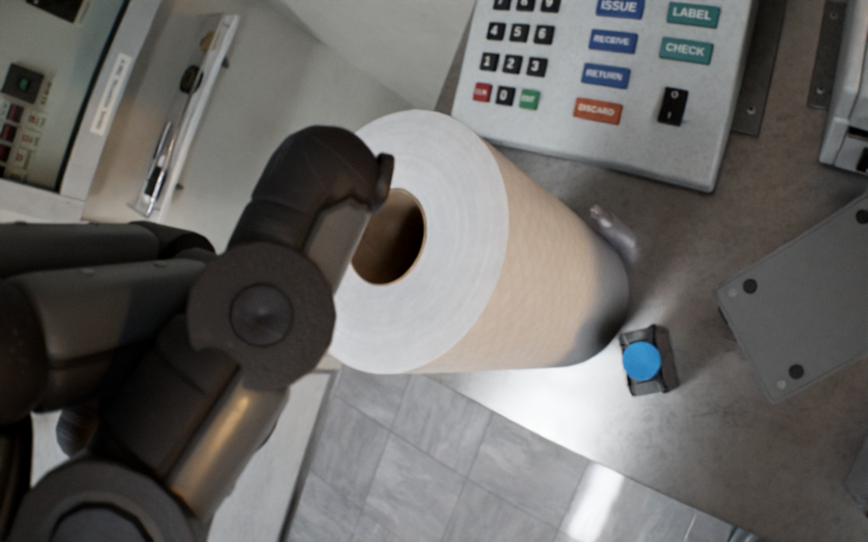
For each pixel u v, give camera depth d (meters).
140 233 0.089
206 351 0.057
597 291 0.316
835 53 0.332
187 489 0.054
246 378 0.058
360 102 1.477
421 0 0.876
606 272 0.335
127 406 0.055
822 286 0.276
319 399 1.707
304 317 0.062
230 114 1.158
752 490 0.319
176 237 0.094
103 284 0.061
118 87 0.803
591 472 1.246
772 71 0.358
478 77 0.467
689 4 0.350
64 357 0.052
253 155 1.245
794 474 0.306
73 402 0.056
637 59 0.381
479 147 0.216
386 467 1.569
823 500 0.291
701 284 0.368
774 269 0.295
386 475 1.563
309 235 0.064
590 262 0.302
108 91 0.791
